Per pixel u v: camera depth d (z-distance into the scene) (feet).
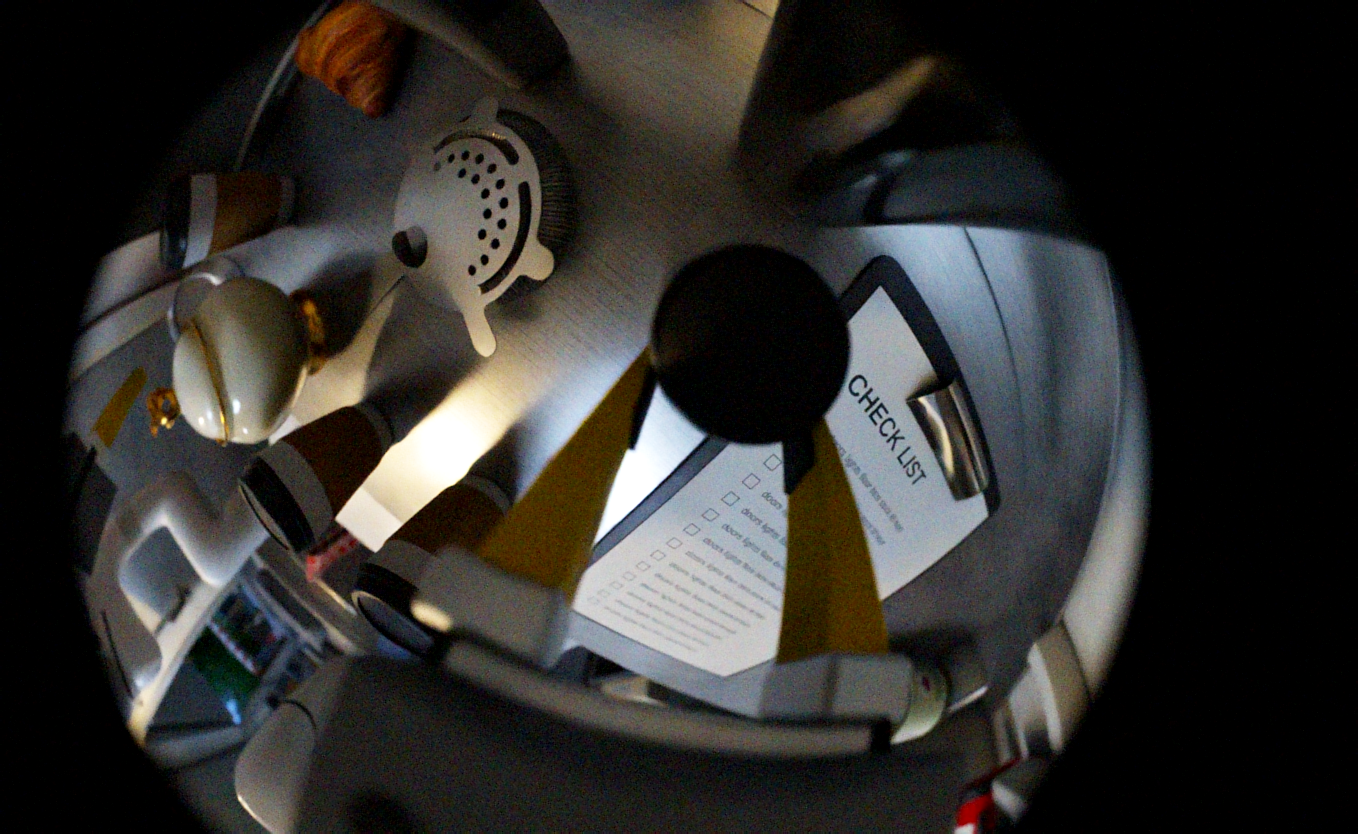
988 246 0.190
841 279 0.351
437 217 0.356
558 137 0.317
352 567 2.914
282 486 0.371
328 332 0.555
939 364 0.350
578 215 0.384
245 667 13.774
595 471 0.195
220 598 1.743
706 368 0.201
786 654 0.168
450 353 0.538
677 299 0.185
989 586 0.564
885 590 0.625
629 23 0.177
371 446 0.589
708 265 0.171
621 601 0.797
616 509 0.653
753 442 0.225
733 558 0.647
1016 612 0.538
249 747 0.244
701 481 0.563
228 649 19.199
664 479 0.594
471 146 0.279
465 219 0.348
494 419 0.596
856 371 0.402
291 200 0.355
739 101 0.241
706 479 0.559
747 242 0.362
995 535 0.474
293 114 0.218
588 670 5.283
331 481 0.474
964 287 0.273
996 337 0.282
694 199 0.345
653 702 3.867
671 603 0.766
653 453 0.570
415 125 0.264
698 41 0.185
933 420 0.377
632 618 0.833
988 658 0.827
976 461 0.362
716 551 0.645
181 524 0.534
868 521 0.533
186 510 0.566
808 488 0.219
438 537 0.489
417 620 0.388
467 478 0.656
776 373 0.190
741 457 0.523
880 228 0.288
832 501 0.189
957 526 0.483
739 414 0.213
